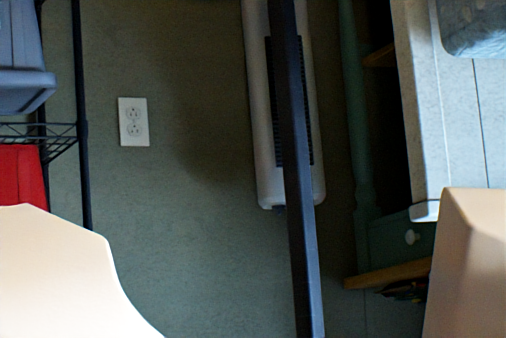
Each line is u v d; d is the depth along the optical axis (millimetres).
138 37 3038
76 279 141
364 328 3021
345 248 3064
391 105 3218
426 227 2752
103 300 135
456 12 1834
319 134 2873
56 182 2873
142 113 2982
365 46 3155
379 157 3164
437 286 184
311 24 3205
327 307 3005
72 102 2938
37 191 2562
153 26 3059
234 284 2944
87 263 147
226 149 3033
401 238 2850
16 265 148
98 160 2920
